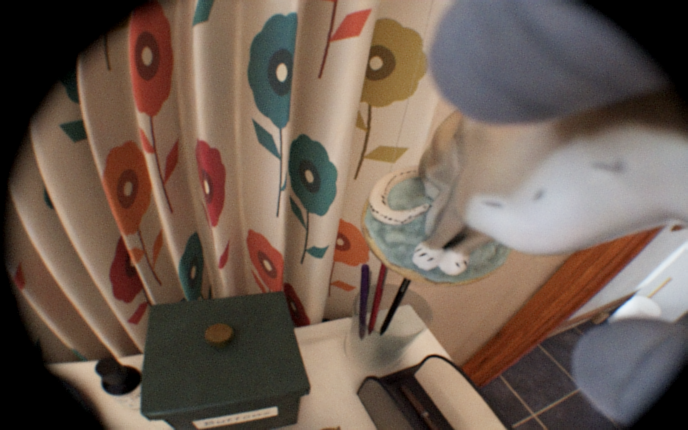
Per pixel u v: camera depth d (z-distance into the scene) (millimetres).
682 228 1149
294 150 279
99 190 222
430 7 194
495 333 923
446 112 363
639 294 1841
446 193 99
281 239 268
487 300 859
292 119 264
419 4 197
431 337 393
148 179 251
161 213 209
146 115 167
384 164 285
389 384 319
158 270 284
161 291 288
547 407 1191
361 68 194
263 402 192
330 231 284
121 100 193
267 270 315
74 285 227
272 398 191
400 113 251
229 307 244
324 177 247
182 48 190
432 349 376
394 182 127
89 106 151
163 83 184
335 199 260
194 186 271
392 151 273
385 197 122
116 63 174
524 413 1157
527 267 797
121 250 261
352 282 404
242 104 233
